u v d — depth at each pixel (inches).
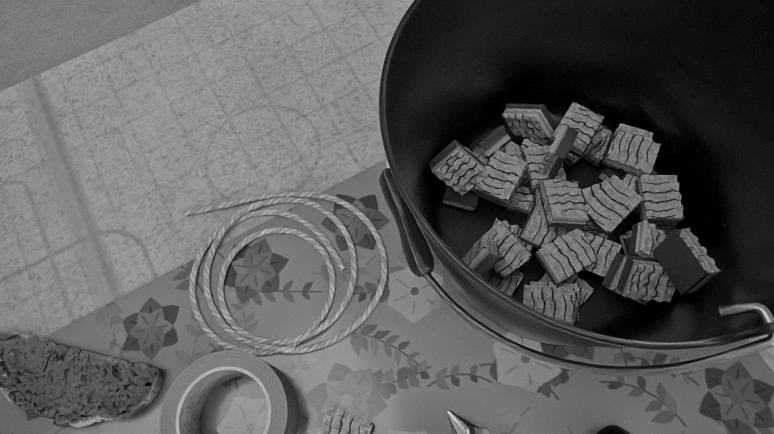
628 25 20.84
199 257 23.65
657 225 21.92
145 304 23.25
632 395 21.06
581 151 22.44
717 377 21.14
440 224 23.69
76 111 26.98
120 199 25.14
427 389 21.49
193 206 24.84
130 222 24.71
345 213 24.31
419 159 20.59
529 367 21.60
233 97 26.84
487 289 13.72
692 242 18.97
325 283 23.21
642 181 21.75
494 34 20.98
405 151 18.09
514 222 23.59
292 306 22.92
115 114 26.81
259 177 25.21
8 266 24.22
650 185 21.60
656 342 13.18
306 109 26.39
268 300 23.06
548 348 21.83
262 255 23.79
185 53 27.92
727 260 19.20
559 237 21.47
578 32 21.62
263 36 28.07
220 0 29.05
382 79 16.08
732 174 20.26
